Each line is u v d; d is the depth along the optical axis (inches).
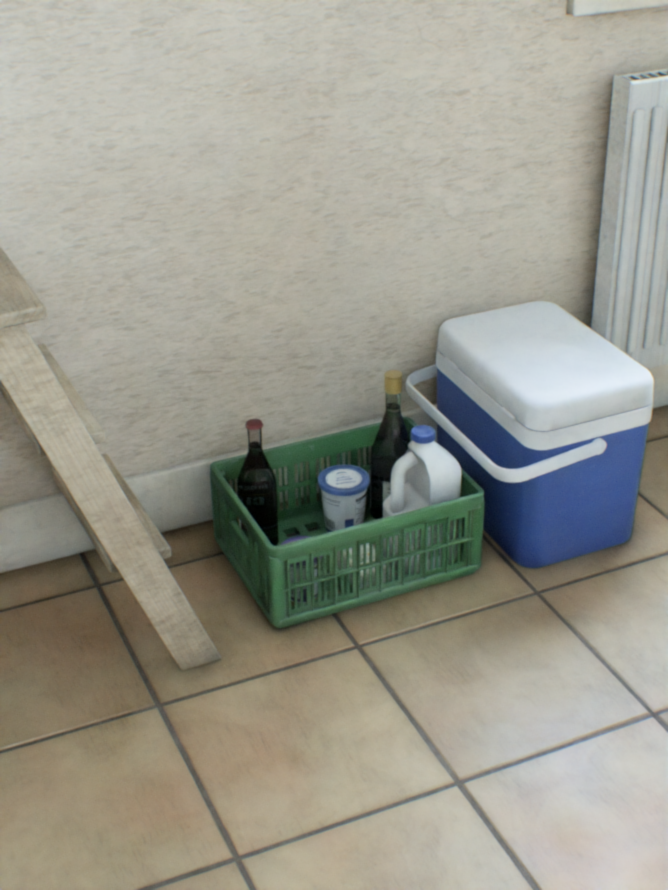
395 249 98.33
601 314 105.78
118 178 87.11
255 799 77.93
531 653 88.70
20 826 76.25
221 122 88.21
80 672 87.52
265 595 91.45
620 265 102.80
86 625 91.64
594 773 79.37
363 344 101.10
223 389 97.90
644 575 95.76
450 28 91.79
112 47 82.94
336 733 82.52
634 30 97.91
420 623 91.49
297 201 93.22
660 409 115.79
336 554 89.99
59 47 81.61
